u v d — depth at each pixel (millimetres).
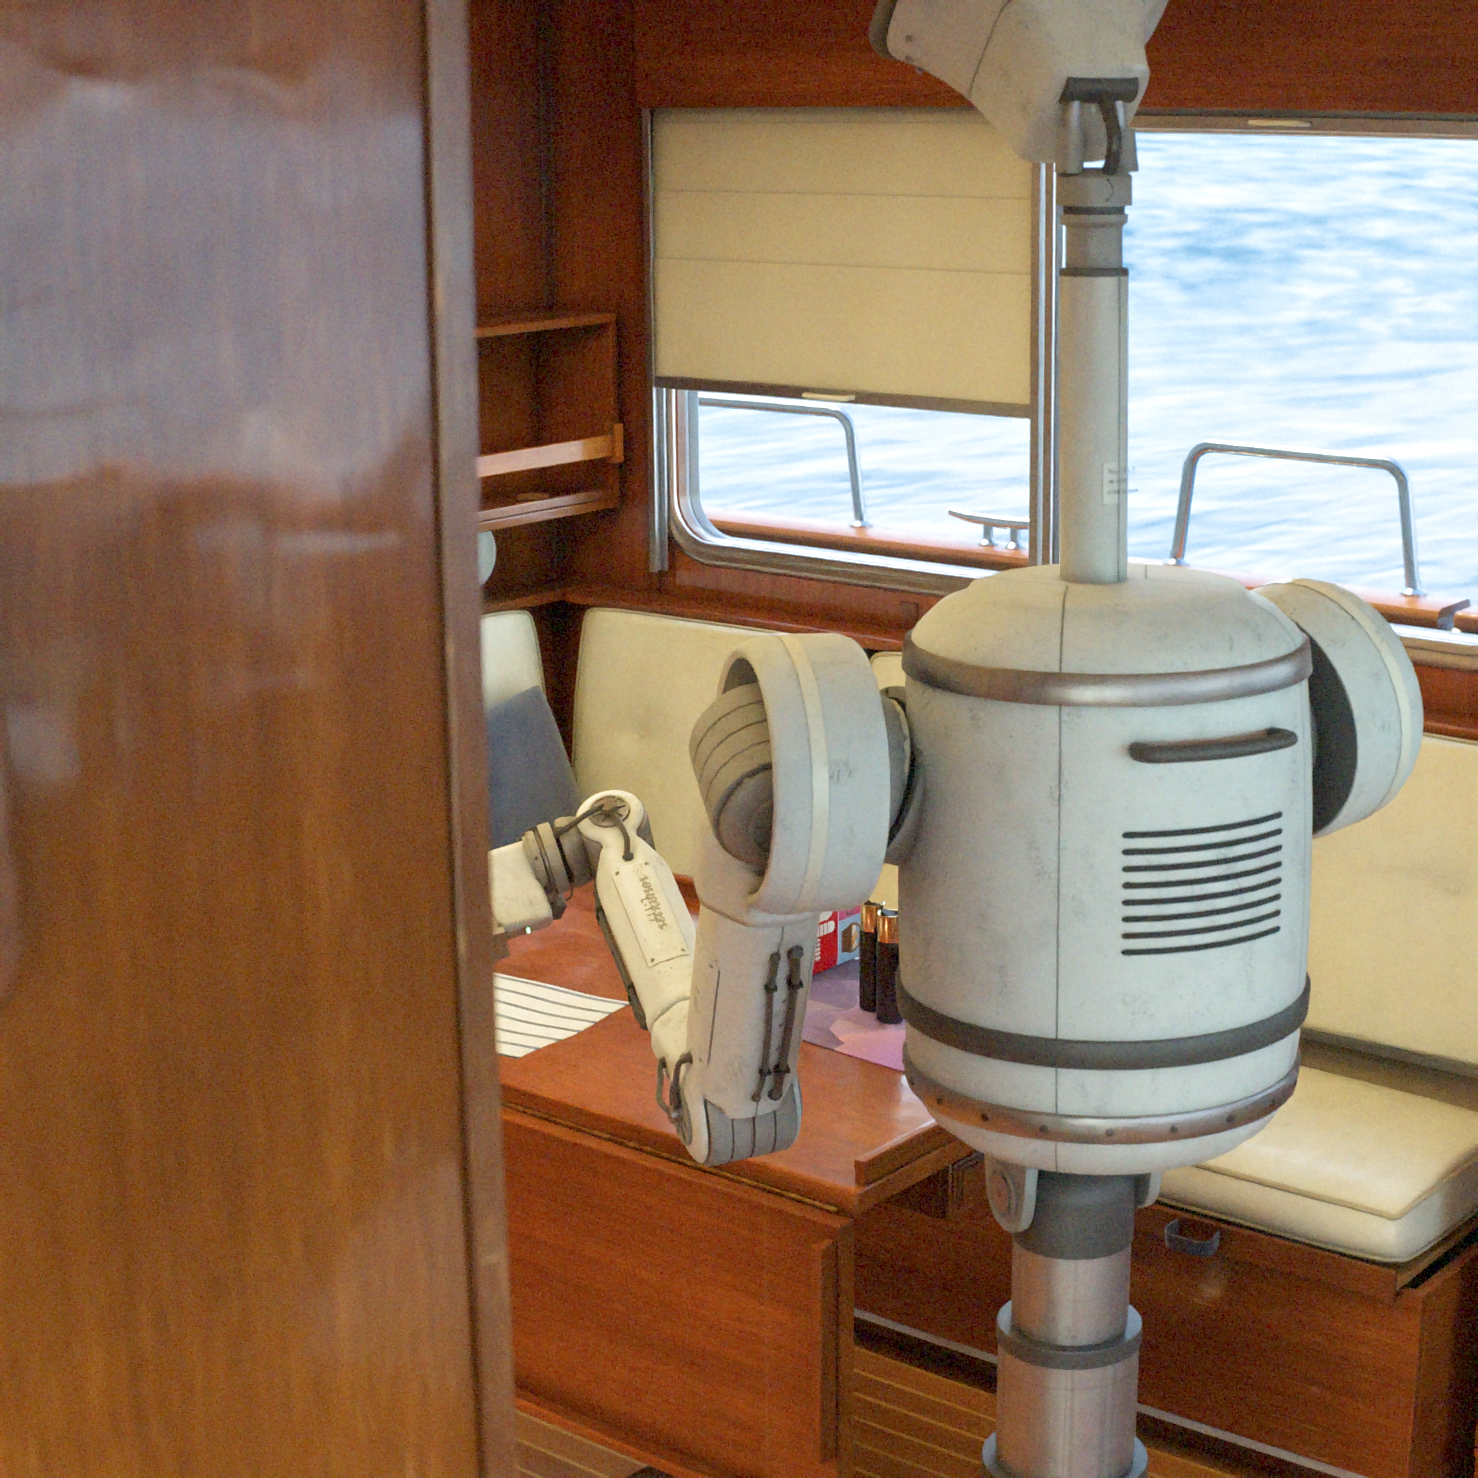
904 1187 2635
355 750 858
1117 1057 1922
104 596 770
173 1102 819
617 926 2454
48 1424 796
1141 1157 1960
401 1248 908
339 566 841
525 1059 2934
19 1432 787
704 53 4196
